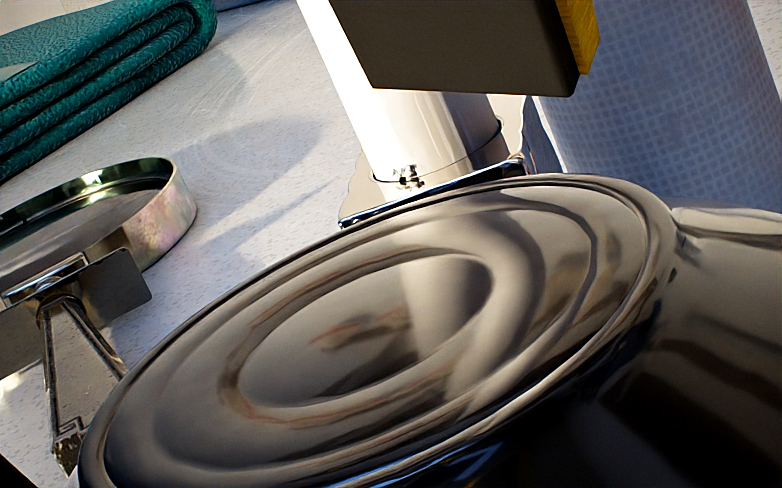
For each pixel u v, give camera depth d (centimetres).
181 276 38.9
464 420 10.4
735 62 25.5
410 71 8.1
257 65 61.5
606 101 25.5
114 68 65.8
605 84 25.3
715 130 25.5
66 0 90.0
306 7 21.8
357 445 10.8
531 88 7.9
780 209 26.3
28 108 62.3
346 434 11.0
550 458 10.0
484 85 8.0
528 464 10.0
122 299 37.3
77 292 36.9
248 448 11.5
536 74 7.7
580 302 11.4
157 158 46.1
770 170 26.1
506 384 10.7
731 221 12.9
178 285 38.3
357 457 10.6
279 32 66.5
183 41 69.8
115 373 29.8
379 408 11.2
